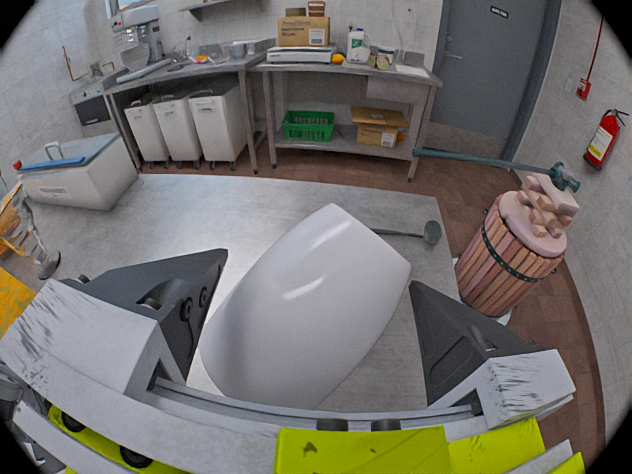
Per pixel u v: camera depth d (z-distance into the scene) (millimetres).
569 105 1175
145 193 458
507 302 795
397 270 107
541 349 64
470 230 1623
